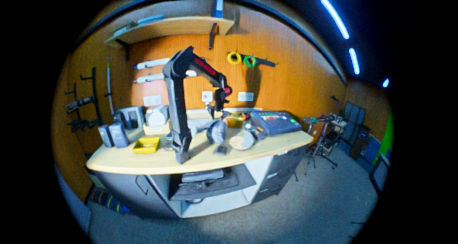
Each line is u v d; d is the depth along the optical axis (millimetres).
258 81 935
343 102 2047
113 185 343
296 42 790
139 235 414
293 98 1157
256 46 760
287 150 549
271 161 601
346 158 1329
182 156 382
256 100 1025
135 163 350
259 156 483
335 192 740
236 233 654
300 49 846
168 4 344
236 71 840
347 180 789
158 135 600
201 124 786
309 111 1391
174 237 546
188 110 850
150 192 435
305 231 474
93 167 235
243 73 863
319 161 1489
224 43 694
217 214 858
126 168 311
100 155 315
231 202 903
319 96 1331
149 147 452
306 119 791
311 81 1125
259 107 1072
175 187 654
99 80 431
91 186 505
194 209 803
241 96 953
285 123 708
